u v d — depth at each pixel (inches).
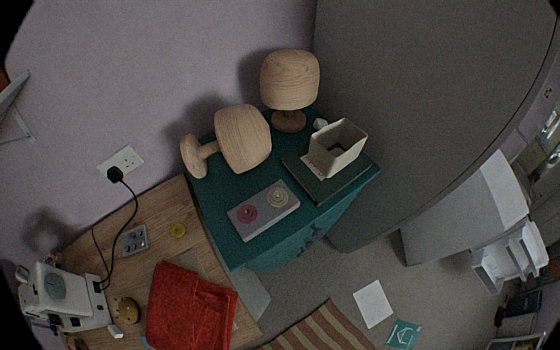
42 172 5.22
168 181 19.92
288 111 19.37
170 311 10.16
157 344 7.36
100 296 8.30
